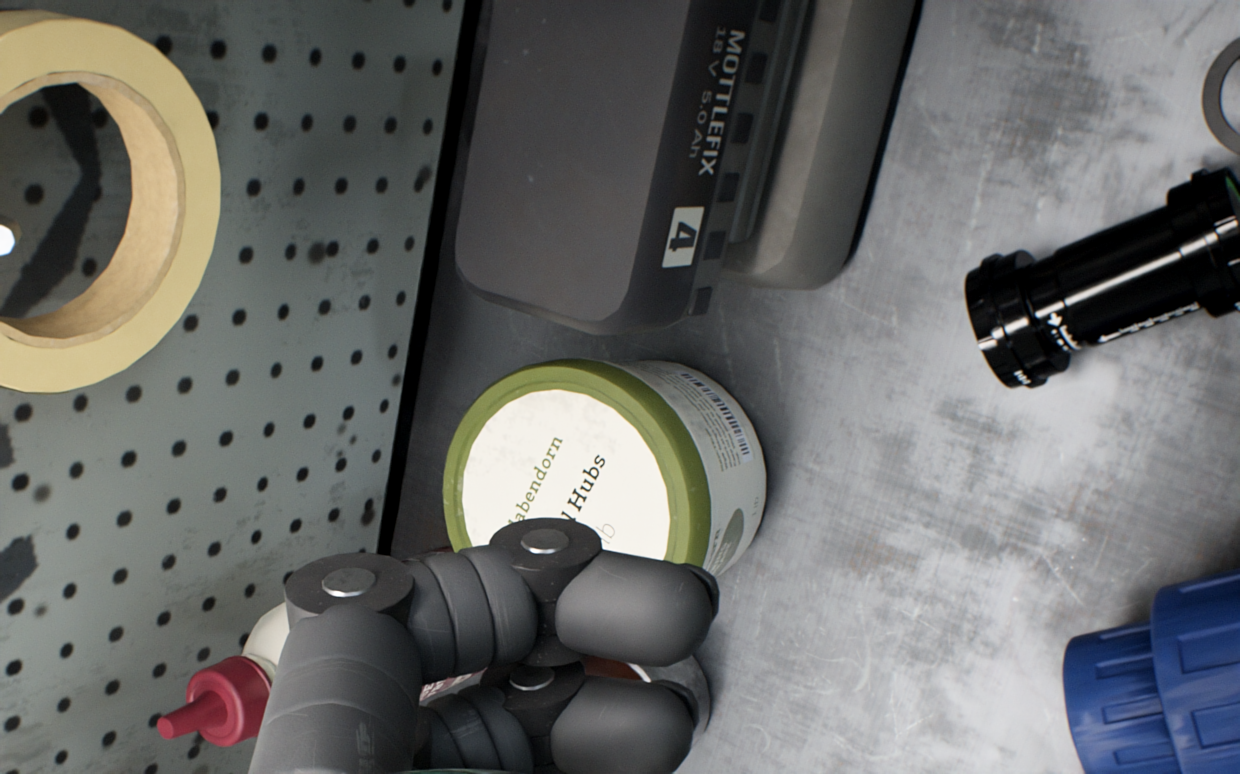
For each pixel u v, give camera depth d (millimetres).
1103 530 508
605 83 436
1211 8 437
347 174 571
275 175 539
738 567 605
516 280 476
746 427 573
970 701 557
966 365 522
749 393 579
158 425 545
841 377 553
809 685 600
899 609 565
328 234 577
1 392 479
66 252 476
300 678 215
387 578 239
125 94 400
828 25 471
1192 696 430
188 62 483
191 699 570
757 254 511
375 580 238
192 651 618
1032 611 532
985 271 469
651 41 423
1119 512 502
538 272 470
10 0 418
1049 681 536
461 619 238
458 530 588
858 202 517
